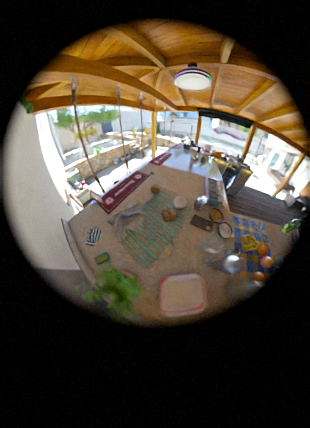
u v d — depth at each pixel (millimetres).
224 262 143
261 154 4859
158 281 174
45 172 379
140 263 252
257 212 1002
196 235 378
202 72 346
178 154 1586
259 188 1693
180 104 2040
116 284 101
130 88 640
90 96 726
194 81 517
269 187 1607
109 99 1043
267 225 230
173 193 703
